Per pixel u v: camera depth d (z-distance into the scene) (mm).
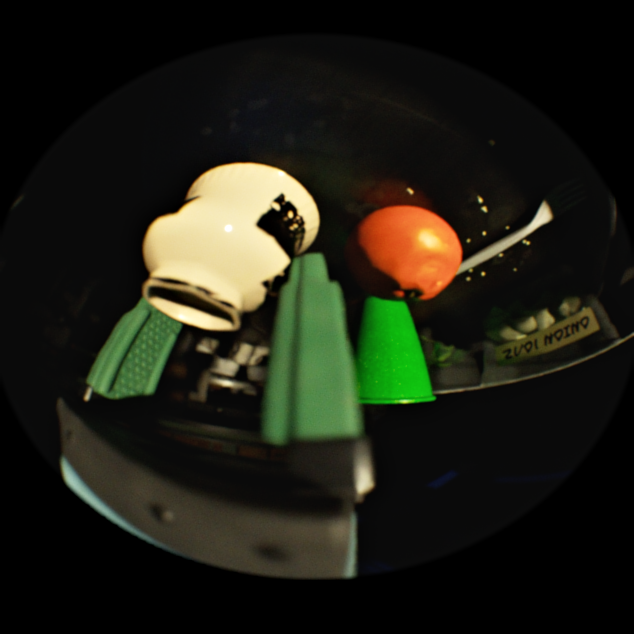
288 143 57
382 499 1290
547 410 563
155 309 73
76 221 721
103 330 1182
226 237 51
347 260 89
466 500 679
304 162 66
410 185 70
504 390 1072
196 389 1495
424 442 2866
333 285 52
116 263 1407
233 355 392
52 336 1009
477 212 72
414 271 67
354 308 197
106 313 1261
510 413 889
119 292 1420
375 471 2187
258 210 60
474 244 94
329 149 59
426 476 1797
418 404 2137
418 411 2118
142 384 56
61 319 1114
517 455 504
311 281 55
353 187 77
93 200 609
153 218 95
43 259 772
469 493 815
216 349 396
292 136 53
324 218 99
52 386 724
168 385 1426
